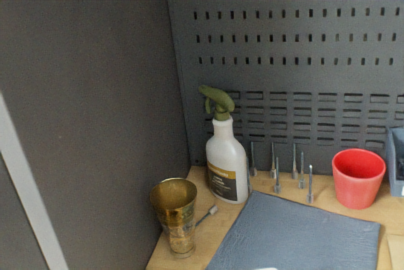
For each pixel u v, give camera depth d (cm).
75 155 59.6
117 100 71.0
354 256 82.1
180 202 87.1
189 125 106.0
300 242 86.6
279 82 94.0
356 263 80.7
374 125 102.5
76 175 60.1
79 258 61.8
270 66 92.5
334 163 92.8
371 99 90.2
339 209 93.8
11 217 56.4
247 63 102.2
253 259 84.1
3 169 51.8
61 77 55.6
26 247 59.2
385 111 100.0
